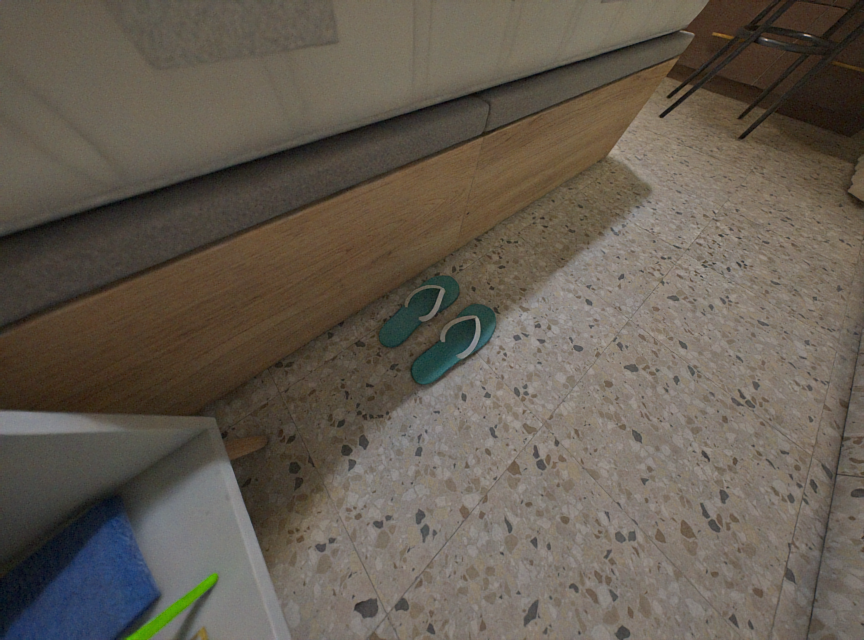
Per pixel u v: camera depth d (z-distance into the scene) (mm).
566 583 342
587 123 619
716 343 555
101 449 194
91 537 211
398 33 225
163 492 245
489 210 612
